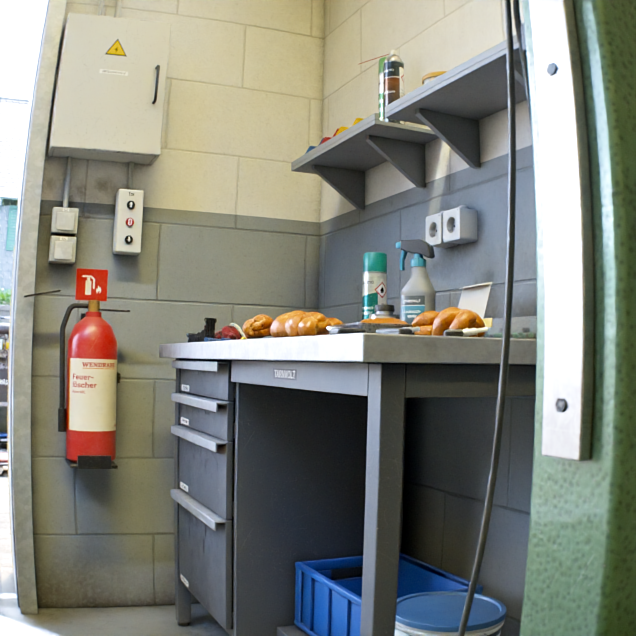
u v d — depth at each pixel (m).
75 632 1.989
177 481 2.155
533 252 1.571
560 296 0.541
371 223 2.263
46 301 2.239
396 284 2.111
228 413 1.730
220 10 2.501
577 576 0.515
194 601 2.371
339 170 2.278
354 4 2.427
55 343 2.244
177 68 2.433
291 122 2.588
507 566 1.580
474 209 1.778
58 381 2.242
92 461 2.107
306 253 2.588
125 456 2.313
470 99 1.618
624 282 0.500
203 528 1.886
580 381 0.516
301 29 2.621
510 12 0.682
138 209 2.304
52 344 2.240
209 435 1.867
